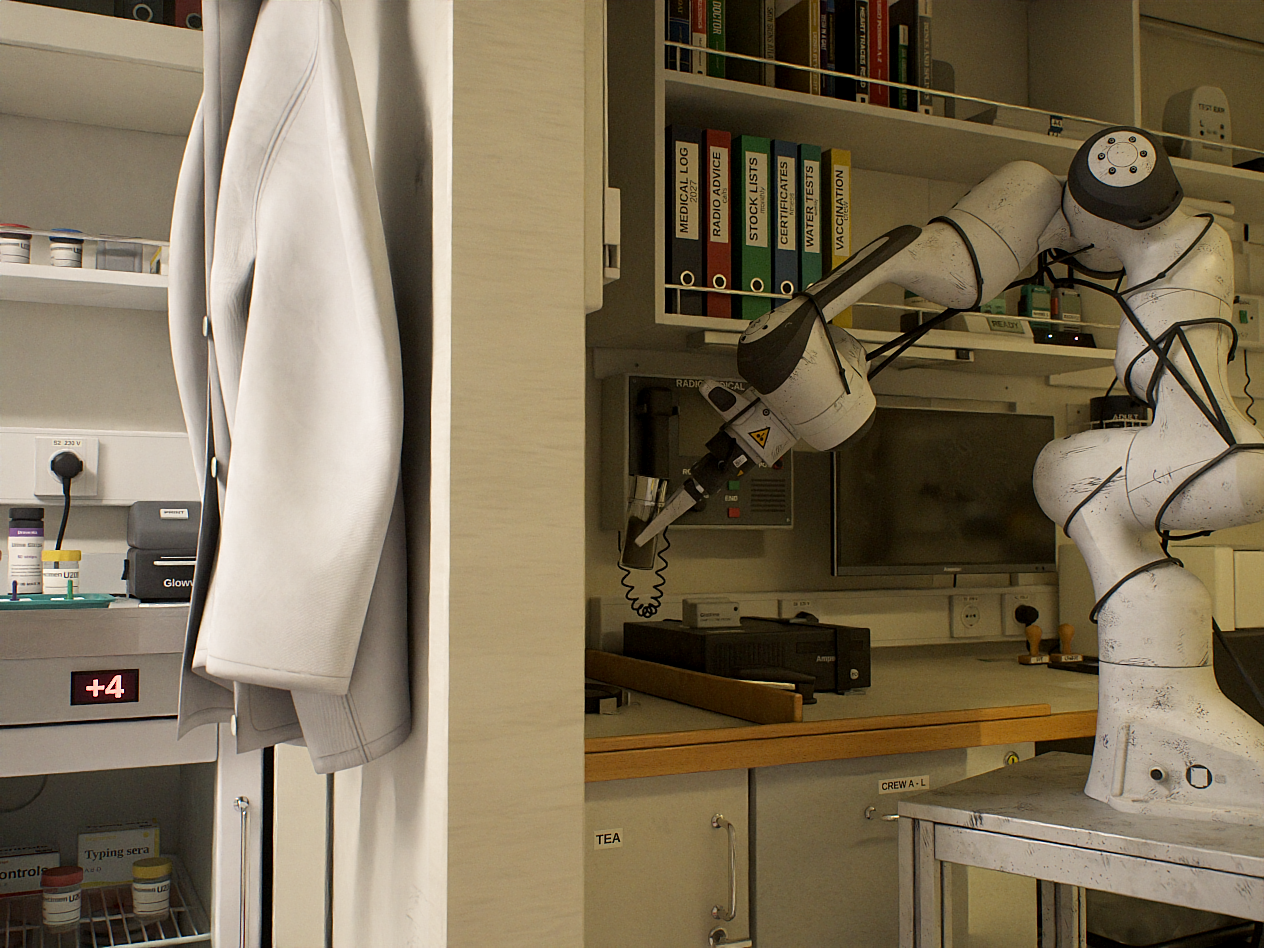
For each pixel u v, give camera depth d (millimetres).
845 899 1624
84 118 1864
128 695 1365
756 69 2146
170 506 1700
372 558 1063
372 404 1070
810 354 1389
